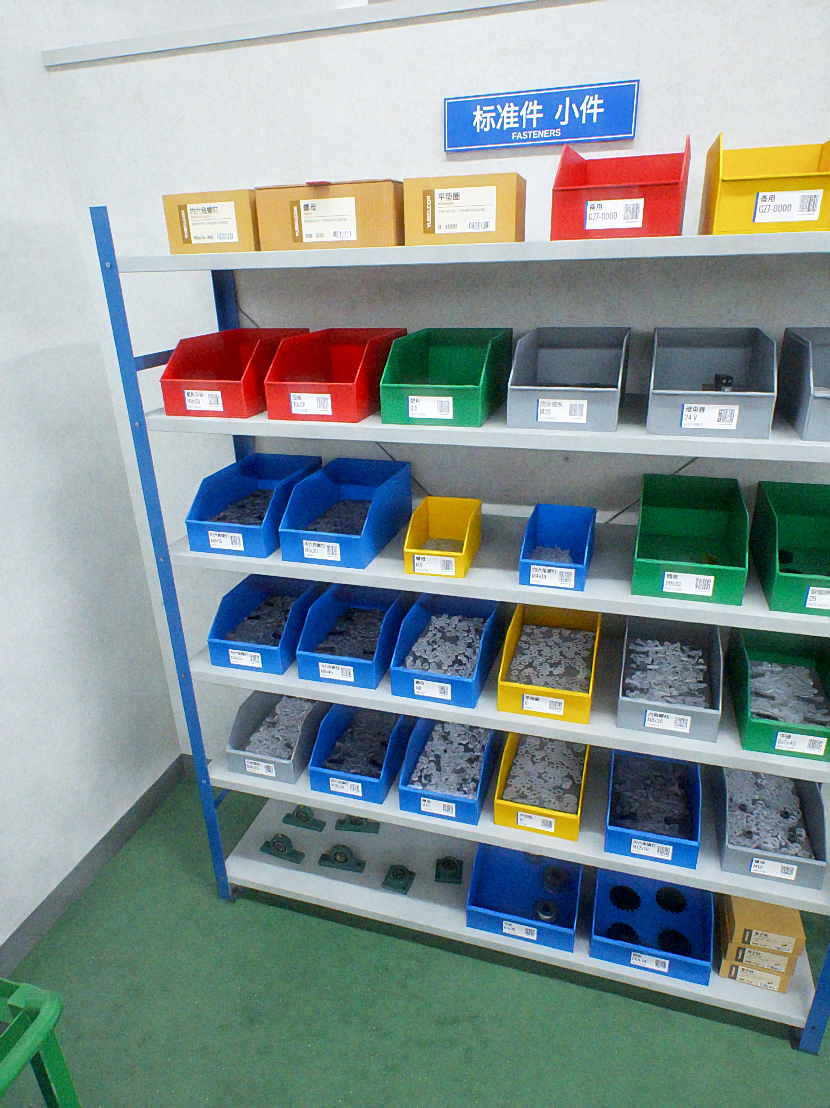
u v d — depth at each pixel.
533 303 1.623
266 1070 1.658
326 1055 1.686
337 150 1.622
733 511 1.541
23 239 1.733
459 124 1.516
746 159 1.324
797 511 1.546
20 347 1.755
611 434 1.265
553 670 1.644
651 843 1.593
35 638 1.886
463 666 1.658
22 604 1.835
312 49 1.557
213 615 2.282
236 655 1.767
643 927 1.860
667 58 1.376
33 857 1.952
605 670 1.728
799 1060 1.644
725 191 1.074
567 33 1.408
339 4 3.230
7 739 1.830
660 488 1.622
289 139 1.644
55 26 1.764
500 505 1.839
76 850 2.111
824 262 1.428
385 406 1.384
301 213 1.313
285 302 1.801
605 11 1.377
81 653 2.054
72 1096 1.039
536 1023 1.741
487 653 1.679
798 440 1.188
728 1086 1.598
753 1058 1.651
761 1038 1.692
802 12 1.291
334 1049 1.698
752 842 1.596
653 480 1.620
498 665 1.763
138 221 1.835
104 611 2.130
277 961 1.915
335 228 1.305
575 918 1.785
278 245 1.350
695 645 1.748
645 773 1.826
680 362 1.500
